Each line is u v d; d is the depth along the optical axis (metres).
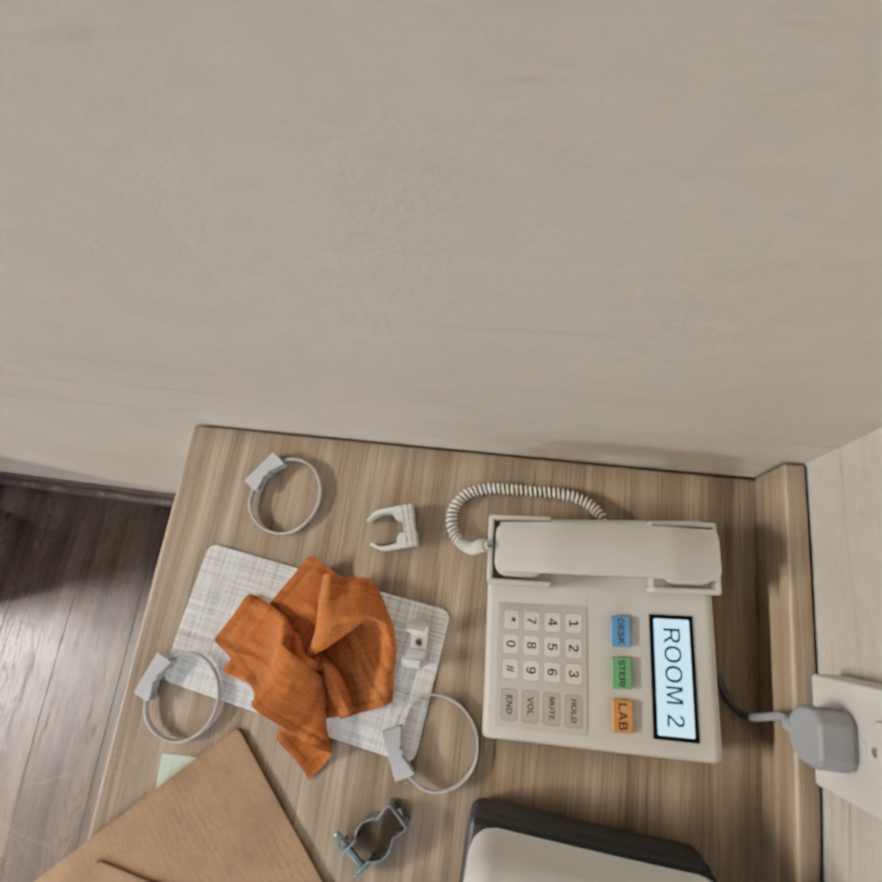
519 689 0.452
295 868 0.447
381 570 0.521
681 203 0.193
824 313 0.245
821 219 0.190
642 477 0.522
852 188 0.175
